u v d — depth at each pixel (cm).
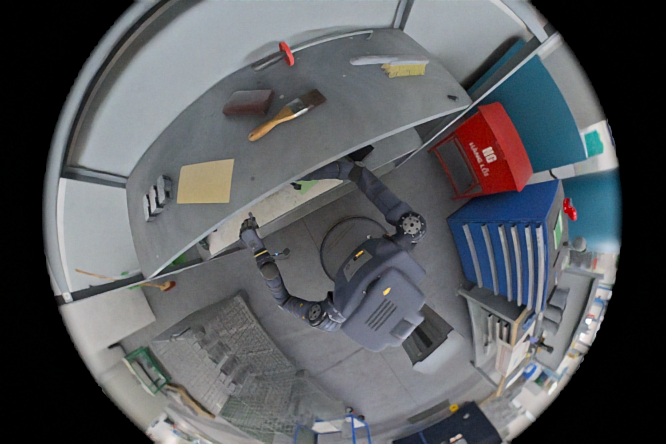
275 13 23.3
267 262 56.3
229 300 109.3
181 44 16.3
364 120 36.6
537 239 40.1
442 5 22.1
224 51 28.3
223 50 27.7
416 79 37.2
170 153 36.8
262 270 54.1
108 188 29.0
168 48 14.2
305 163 36.3
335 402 114.8
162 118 33.6
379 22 36.3
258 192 36.1
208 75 33.1
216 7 12.2
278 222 123.8
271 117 36.8
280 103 36.9
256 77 37.5
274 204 78.0
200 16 12.0
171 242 35.7
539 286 38.0
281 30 30.8
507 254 65.6
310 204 124.2
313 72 37.3
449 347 23.6
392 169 124.9
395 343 23.6
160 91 24.4
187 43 17.4
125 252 72.7
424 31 41.7
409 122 36.6
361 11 29.9
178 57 19.4
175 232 35.8
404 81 37.2
